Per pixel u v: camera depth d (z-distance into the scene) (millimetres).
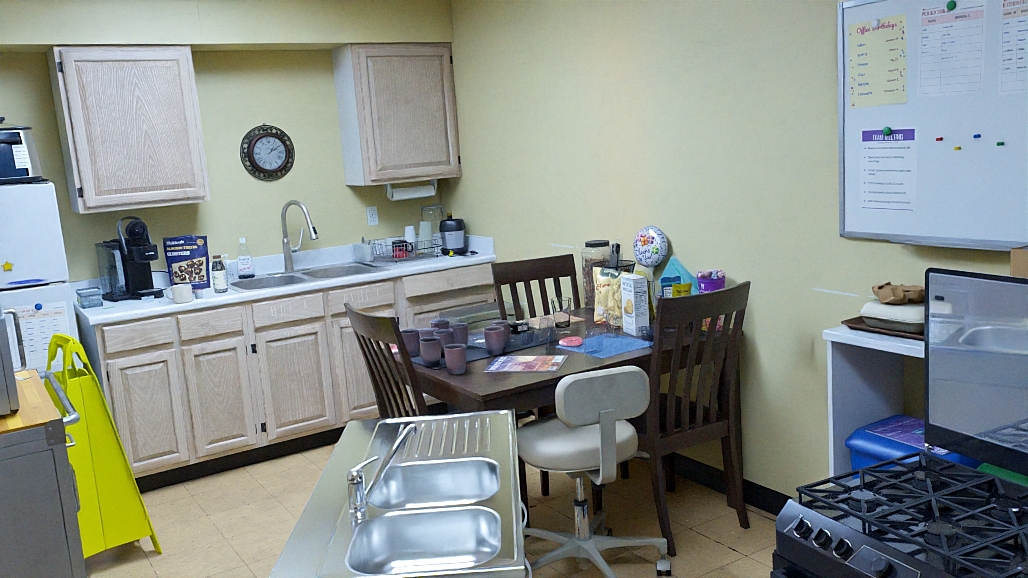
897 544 1880
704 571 3292
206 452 4526
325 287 4765
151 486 4491
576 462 3015
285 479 4500
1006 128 2679
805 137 3305
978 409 2150
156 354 4349
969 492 2103
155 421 4380
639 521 3737
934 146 2875
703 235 3824
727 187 3667
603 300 3888
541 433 3173
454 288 5150
